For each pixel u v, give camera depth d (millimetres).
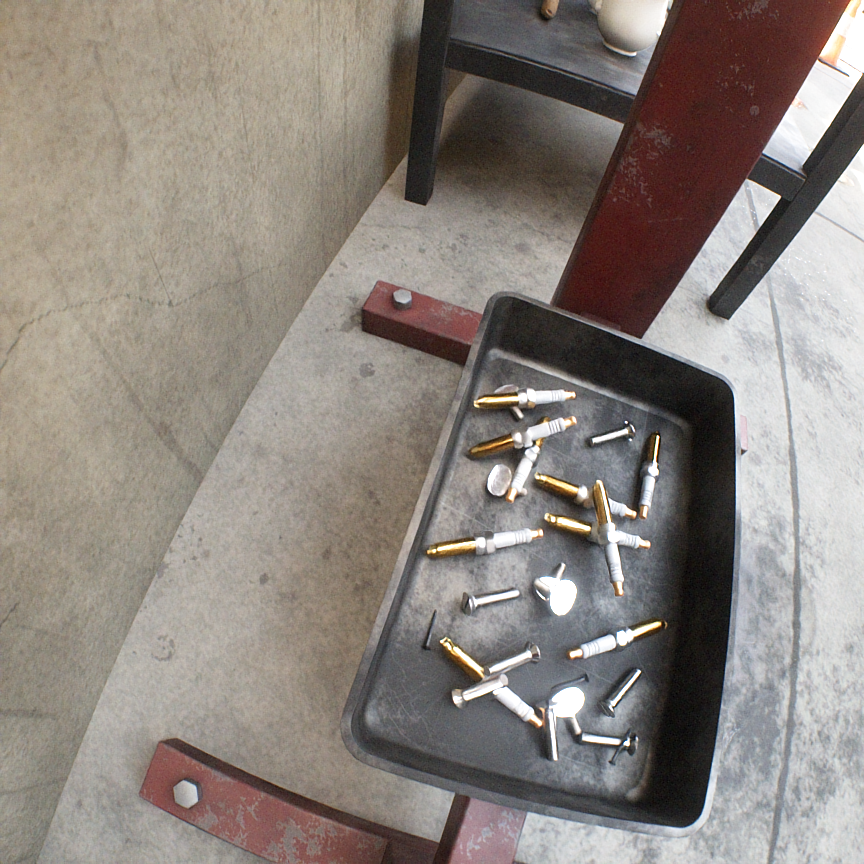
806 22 191
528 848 341
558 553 325
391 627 284
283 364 538
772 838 348
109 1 166
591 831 351
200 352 386
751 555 496
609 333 351
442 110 583
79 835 290
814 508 537
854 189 1072
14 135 155
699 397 368
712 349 639
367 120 548
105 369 276
